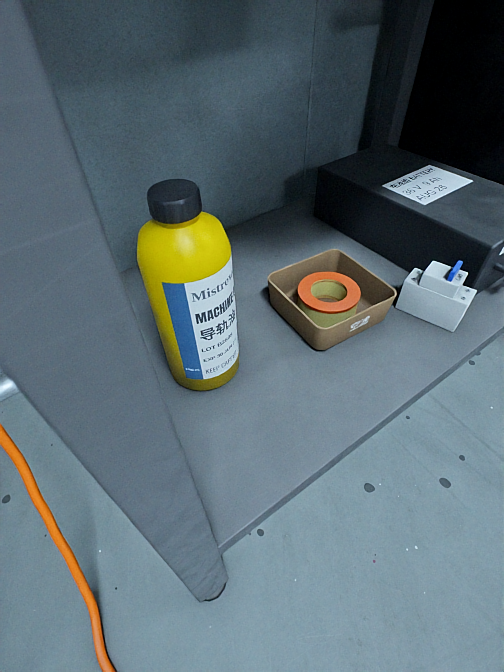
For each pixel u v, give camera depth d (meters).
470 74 0.698
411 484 0.520
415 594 0.434
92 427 0.135
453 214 0.517
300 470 0.376
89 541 0.486
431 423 0.582
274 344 0.493
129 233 0.631
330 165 0.641
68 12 0.425
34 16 0.411
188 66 0.531
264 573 0.454
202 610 0.431
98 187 0.557
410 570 0.450
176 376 0.439
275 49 0.590
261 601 0.435
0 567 0.470
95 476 0.155
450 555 0.459
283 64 0.612
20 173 0.076
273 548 0.472
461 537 0.472
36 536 0.493
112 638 0.417
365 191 0.582
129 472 0.168
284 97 0.649
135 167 0.572
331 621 0.420
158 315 0.366
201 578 0.350
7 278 0.087
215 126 0.607
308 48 0.621
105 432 0.141
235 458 0.387
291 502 0.510
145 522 0.208
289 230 0.681
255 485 0.367
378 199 0.569
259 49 0.575
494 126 0.704
